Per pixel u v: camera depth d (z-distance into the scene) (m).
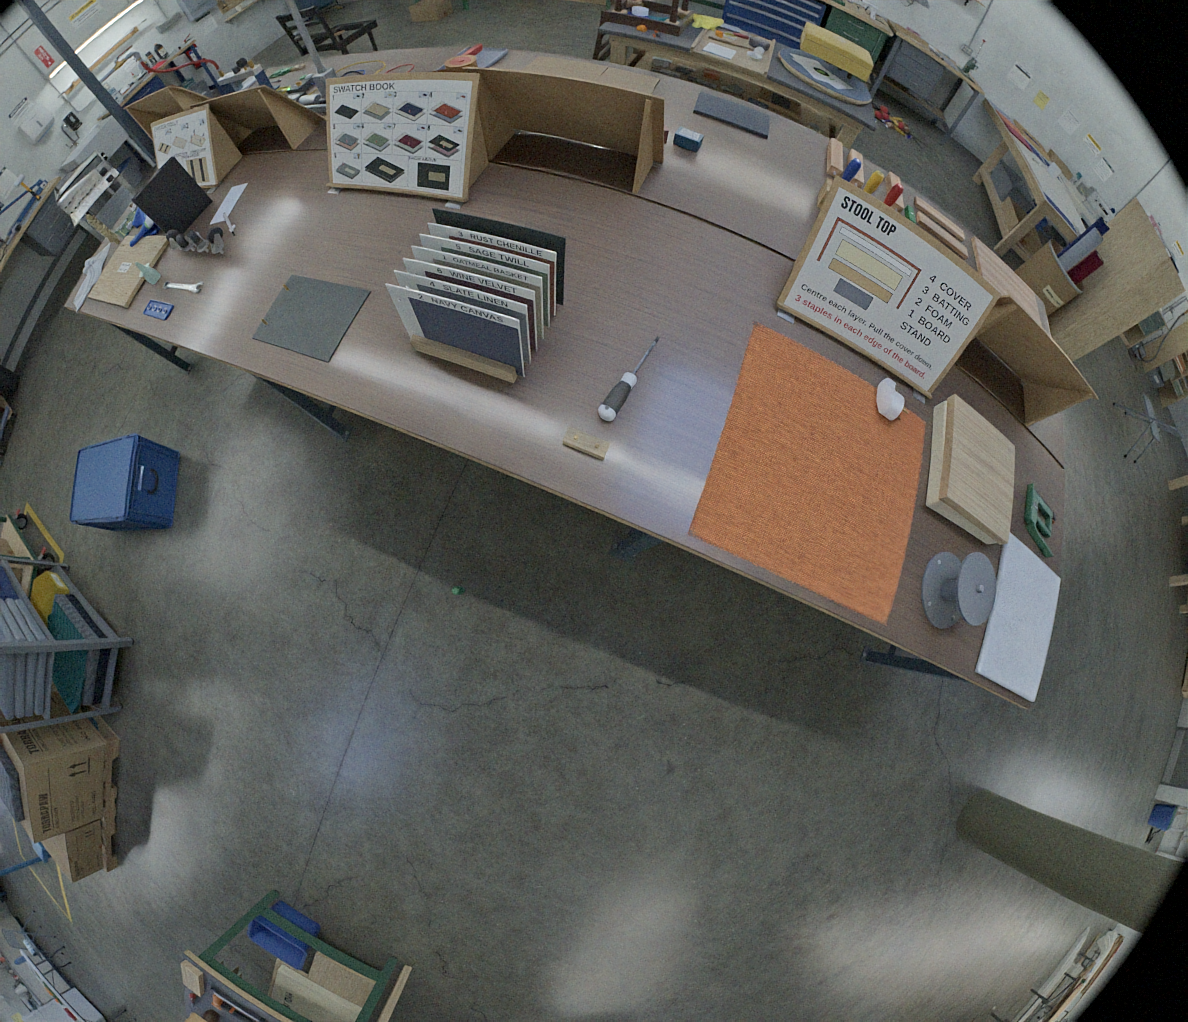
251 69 0.954
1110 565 1.355
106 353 2.011
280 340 0.893
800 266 0.739
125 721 1.667
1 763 0.863
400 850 1.525
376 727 1.604
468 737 1.580
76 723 1.479
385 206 0.935
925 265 0.583
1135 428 1.419
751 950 1.334
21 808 0.887
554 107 0.770
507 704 1.590
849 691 1.498
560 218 0.894
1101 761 1.105
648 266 0.862
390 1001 1.151
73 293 1.058
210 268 0.962
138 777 1.620
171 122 0.805
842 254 0.672
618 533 1.649
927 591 0.724
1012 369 0.766
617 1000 1.337
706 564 1.612
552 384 0.836
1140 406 1.424
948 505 0.699
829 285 0.736
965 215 1.784
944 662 0.704
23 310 2.035
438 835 1.528
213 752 1.622
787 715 1.509
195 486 1.799
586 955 1.400
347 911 1.484
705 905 1.405
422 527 1.697
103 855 1.549
